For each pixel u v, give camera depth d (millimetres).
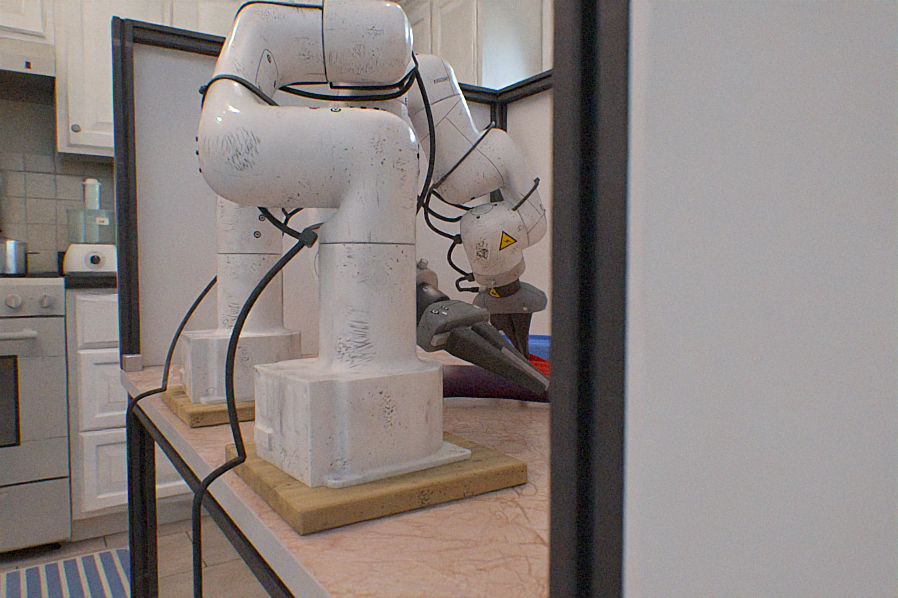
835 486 215
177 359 1184
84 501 2156
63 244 2628
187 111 1177
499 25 2555
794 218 195
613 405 168
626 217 164
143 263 1147
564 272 183
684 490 171
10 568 2022
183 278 1185
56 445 2081
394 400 478
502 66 2571
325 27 616
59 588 1882
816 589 211
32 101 2551
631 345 163
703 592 177
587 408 184
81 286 2115
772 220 188
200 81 1187
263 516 444
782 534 198
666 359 165
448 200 888
